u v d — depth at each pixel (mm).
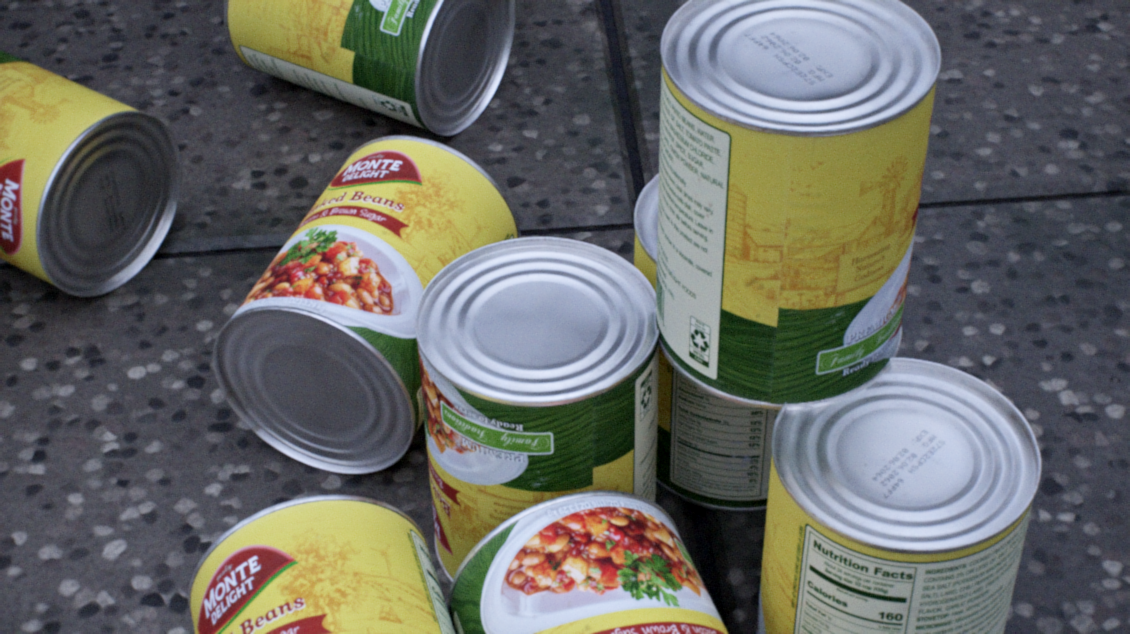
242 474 669
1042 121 819
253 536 551
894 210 514
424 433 683
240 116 831
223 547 556
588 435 564
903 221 522
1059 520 647
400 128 823
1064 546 638
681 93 499
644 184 798
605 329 576
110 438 684
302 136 820
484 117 828
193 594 565
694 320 544
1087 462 667
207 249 769
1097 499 654
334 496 560
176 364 712
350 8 780
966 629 537
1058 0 890
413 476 667
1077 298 732
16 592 631
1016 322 722
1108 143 806
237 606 539
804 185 495
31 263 711
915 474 531
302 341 632
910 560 511
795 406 550
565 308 584
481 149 810
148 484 667
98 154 710
